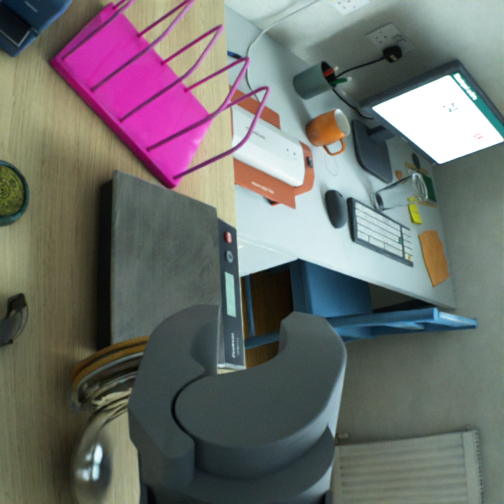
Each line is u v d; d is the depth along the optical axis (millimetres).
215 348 262
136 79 830
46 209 675
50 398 611
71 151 727
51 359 626
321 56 1658
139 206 728
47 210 676
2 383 571
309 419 183
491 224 2093
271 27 1526
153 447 168
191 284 763
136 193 730
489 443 1908
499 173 2111
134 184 731
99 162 759
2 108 659
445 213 2230
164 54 923
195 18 1019
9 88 673
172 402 190
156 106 848
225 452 169
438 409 2067
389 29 1535
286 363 215
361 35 1572
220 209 928
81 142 743
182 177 879
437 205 2219
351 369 2351
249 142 1209
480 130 1731
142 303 690
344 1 1425
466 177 2200
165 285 727
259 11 1462
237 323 848
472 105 1593
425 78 1476
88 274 699
